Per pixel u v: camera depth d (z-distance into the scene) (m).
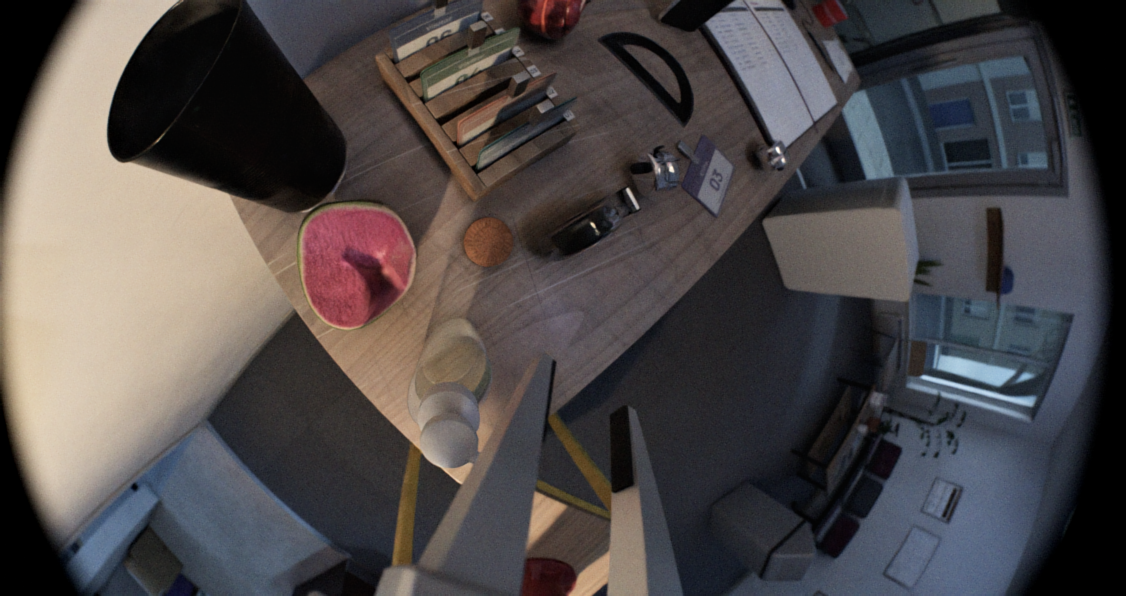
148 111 0.056
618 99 0.317
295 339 0.984
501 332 0.303
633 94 0.322
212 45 0.075
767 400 1.812
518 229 0.299
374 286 0.228
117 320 0.147
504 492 0.055
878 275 1.047
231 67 0.065
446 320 0.287
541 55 0.286
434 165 0.269
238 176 0.119
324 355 1.028
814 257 1.395
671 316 1.468
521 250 0.302
